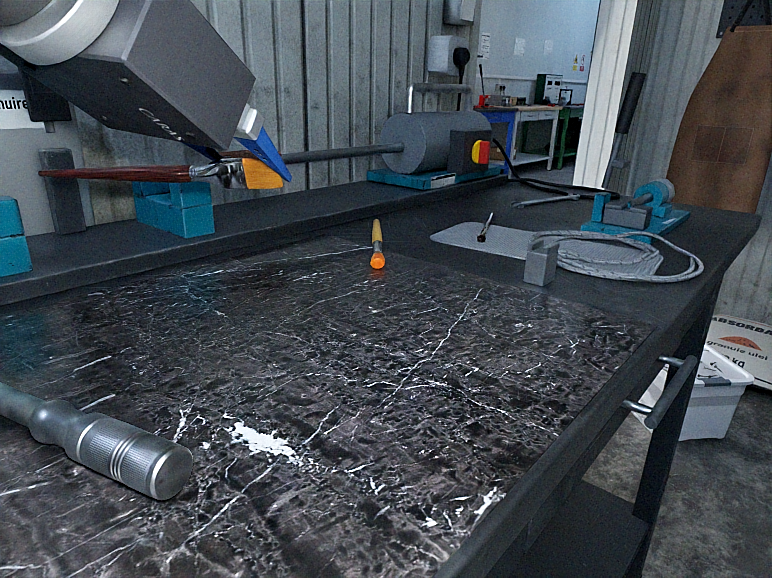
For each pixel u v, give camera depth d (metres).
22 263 0.504
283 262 0.615
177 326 0.449
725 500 1.513
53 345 0.411
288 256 0.637
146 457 0.255
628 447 1.726
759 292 2.454
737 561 1.316
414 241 0.719
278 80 0.940
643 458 1.676
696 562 1.310
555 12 7.735
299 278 0.567
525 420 0.336
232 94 0.310
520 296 0.535
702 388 1.672
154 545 0.238
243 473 0.283
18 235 0.497
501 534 0.264
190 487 0.273
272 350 0.414
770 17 2.120
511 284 0.572
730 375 1.710
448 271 0.601
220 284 0.544
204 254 0.630
